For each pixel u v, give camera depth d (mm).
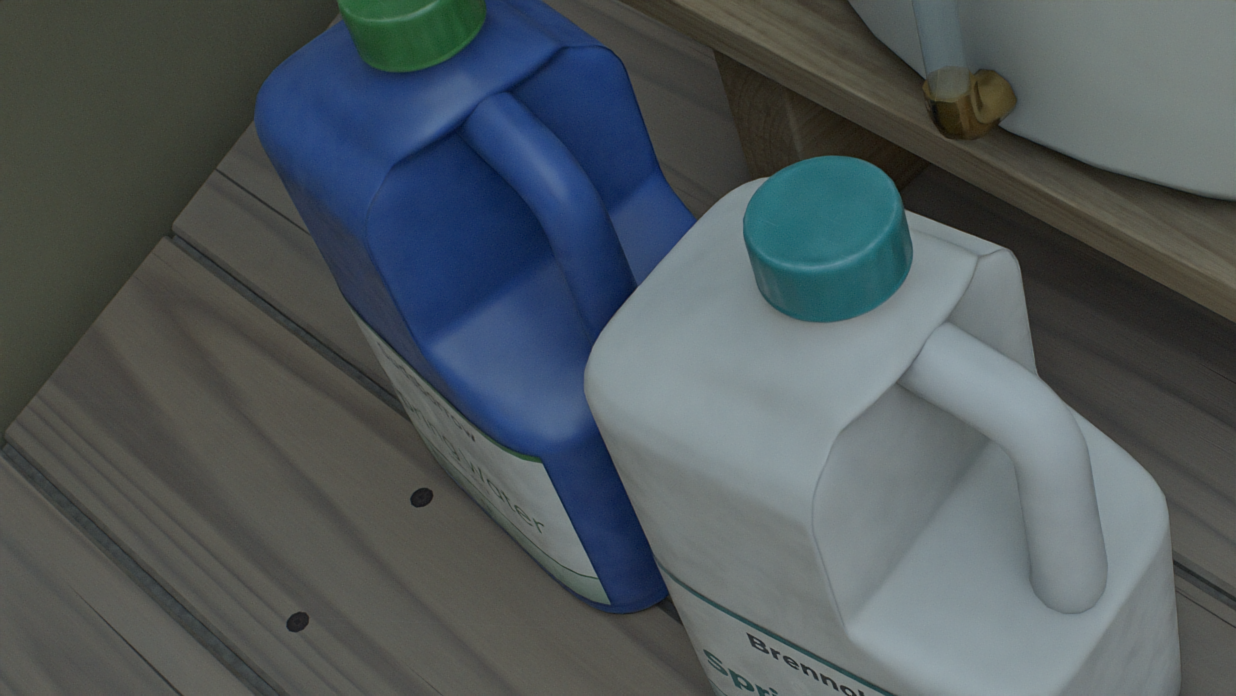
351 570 882
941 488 661
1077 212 723
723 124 1014
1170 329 886
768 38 803
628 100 755
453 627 854
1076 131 702
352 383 950
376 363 955
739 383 608
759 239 580
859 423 601
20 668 881
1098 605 663
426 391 798
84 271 992
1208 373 868
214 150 1057
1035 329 899
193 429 950
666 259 662
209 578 893
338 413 940
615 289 721
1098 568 646
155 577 901
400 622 861
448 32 681
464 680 837
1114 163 704
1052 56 680
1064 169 733
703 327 619
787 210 586
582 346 759
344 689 845
